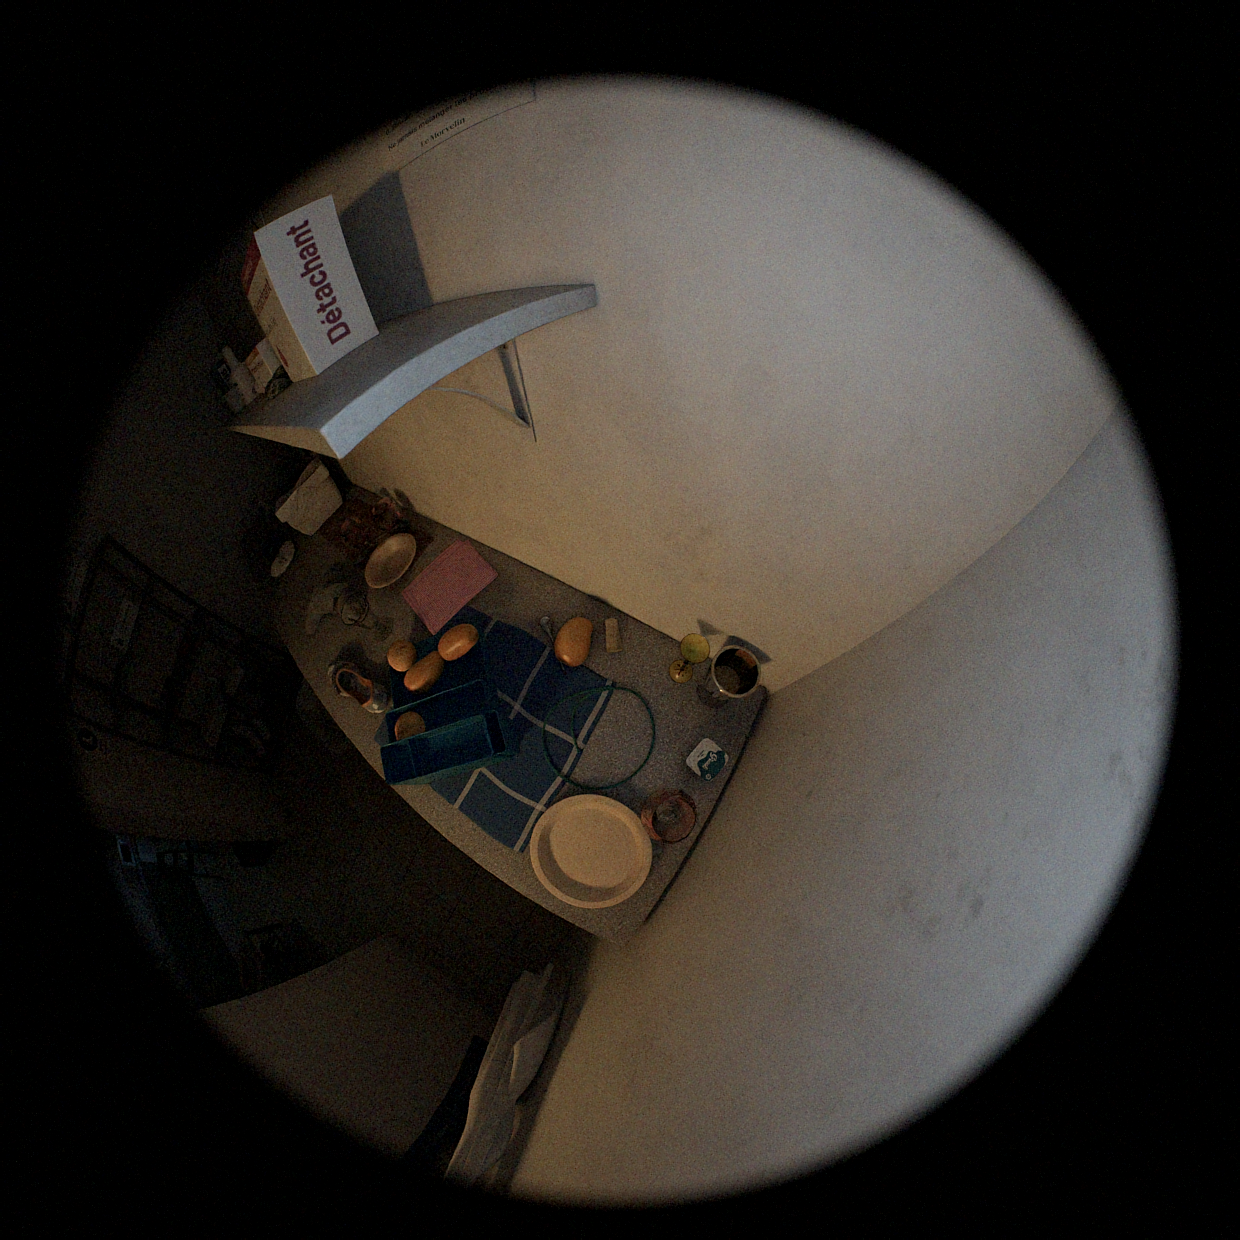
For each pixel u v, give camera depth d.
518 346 0.245
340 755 1.427
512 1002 0.467
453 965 1.009
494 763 0.586
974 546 0.161
